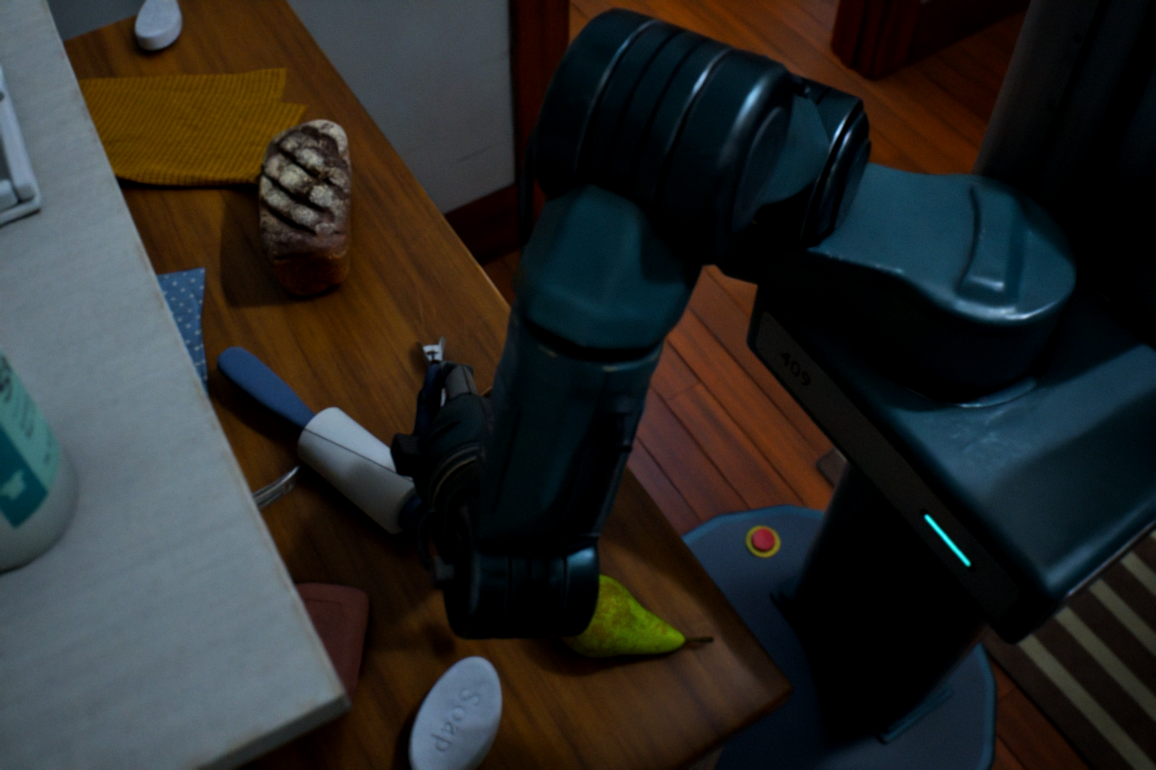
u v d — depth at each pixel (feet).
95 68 4.122
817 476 5.778
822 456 5.846
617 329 1.364
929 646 3.504
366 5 5.312
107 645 1.168
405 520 2.588
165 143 3.776
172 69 4.092
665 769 2.229
